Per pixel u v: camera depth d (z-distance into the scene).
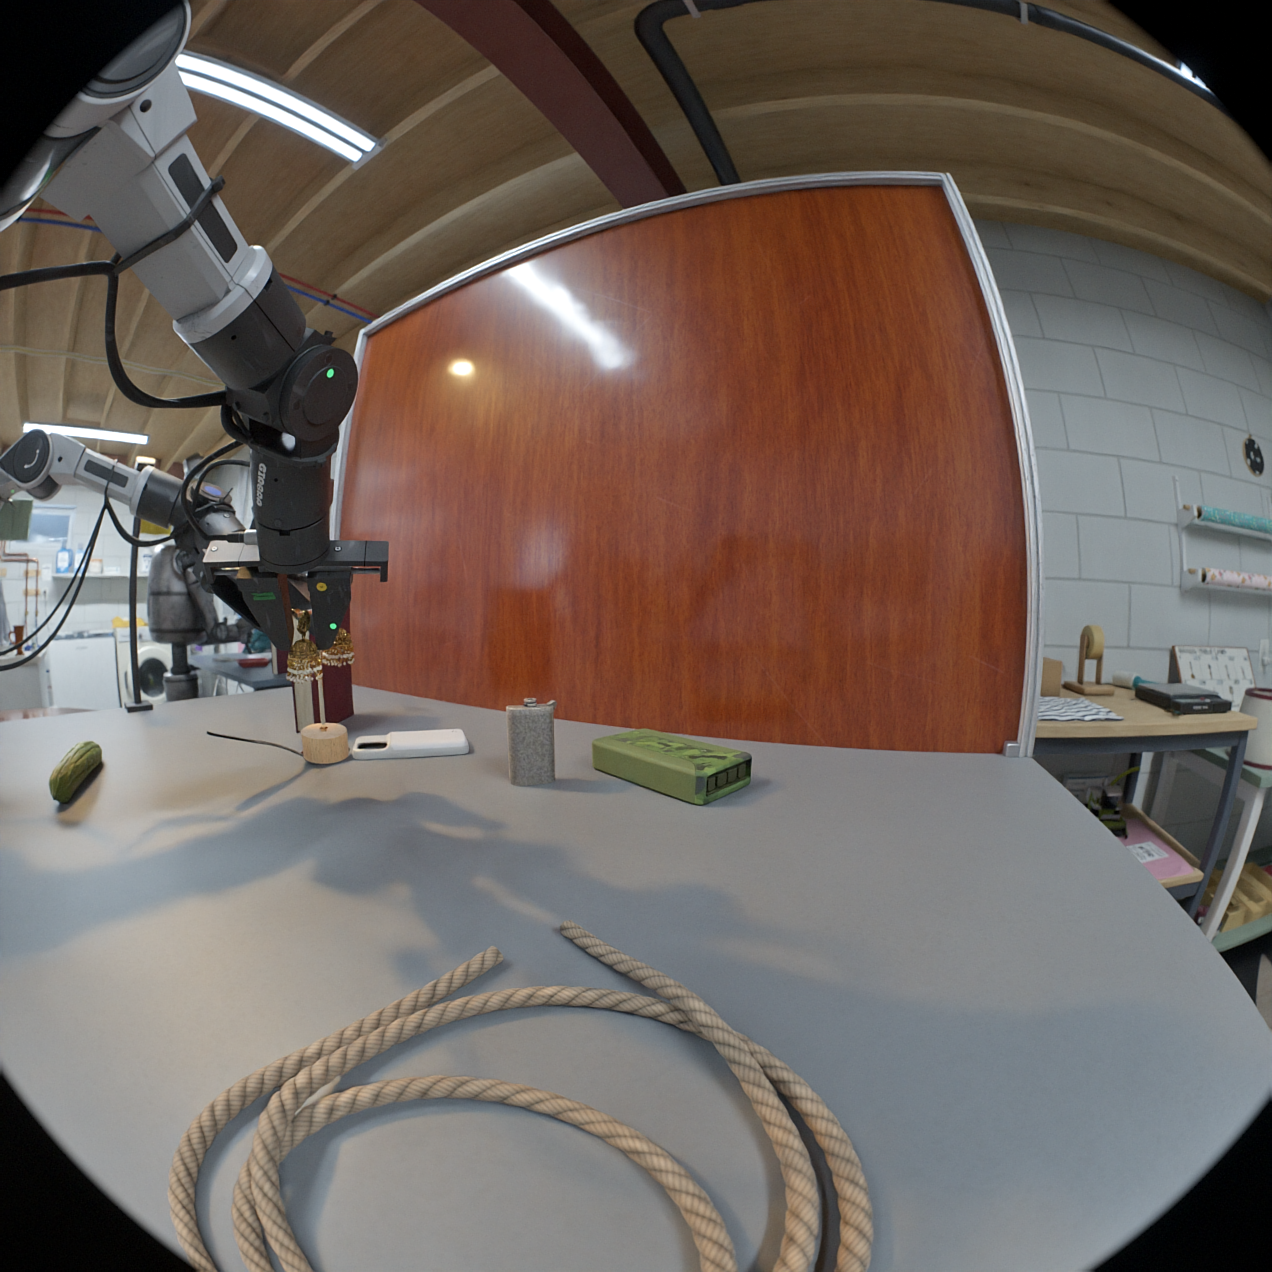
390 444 0.952
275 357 0.172
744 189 0.596
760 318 0.627
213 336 0.132
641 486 0.715
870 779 0.484
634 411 0.715
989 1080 0.099
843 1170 0.075
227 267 0.113
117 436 1.803
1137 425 0.921
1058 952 0.159
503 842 0.350
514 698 0.824
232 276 0.119
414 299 0.908
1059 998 0.127
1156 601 0.945
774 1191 0.076
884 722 0.590
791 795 0.455
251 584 0.278
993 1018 0.133
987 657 0.531
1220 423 0.719
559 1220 0.066
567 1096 0.125
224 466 3.493
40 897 0.089
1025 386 1.098
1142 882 0.182
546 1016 0.172
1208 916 0.454
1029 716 0.492
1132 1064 0.062
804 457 0.618
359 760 0.509
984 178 0.786
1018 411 0.475
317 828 0.324
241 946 0.163
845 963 0.202
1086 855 0.243
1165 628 0.930
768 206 0.601
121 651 2.337
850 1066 0.131
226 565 0.263
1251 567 0.711
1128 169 0.409
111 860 0.173
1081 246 0.878
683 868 0.320
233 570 0.275
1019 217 0.948
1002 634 0.522
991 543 0.523
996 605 0.524
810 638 0.627
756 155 1.029
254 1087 0.078
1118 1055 0.072
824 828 0.374
